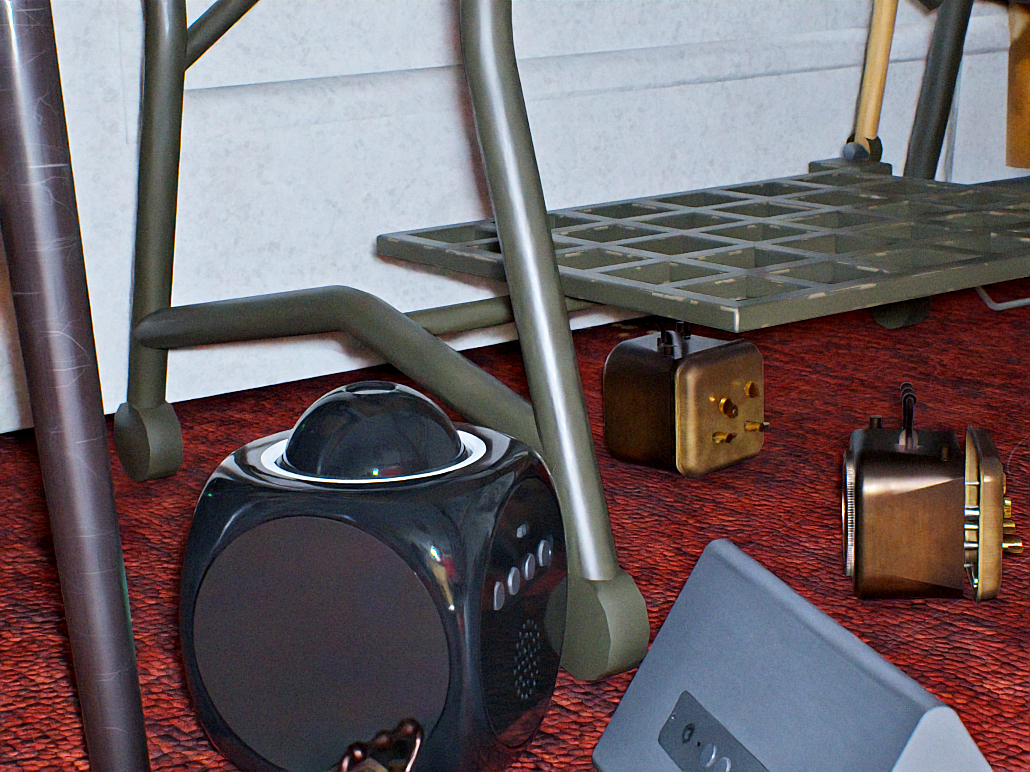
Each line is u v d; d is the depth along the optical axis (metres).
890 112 1.450
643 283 0.864
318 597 0.653
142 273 1.003
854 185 1.111
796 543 0.914
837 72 1.415
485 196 1.267
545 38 1.290
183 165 1.149
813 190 1.099
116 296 1.138
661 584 0.867
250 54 1.177
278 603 0.658
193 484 1.037
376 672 0.652
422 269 1.250
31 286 0.626
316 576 0.652
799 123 1.403
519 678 0.684
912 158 1.291
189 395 1.174
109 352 1.141
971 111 1.495
